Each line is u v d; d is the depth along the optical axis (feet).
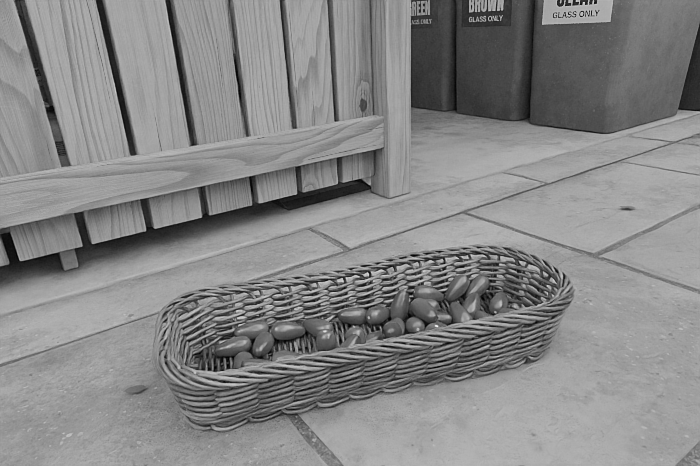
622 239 3.130
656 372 1.988
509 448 1.674
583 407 1.829
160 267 3.040
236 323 2.187
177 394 1.731
